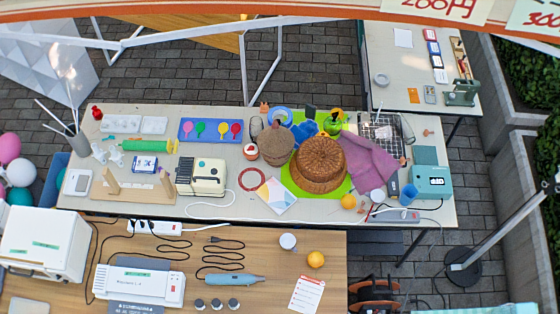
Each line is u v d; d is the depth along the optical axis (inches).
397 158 79.32
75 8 35.01
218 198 74.61
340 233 71.71
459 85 81.62
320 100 121.05
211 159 73.60
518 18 33.81
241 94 121.63
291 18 37.64
